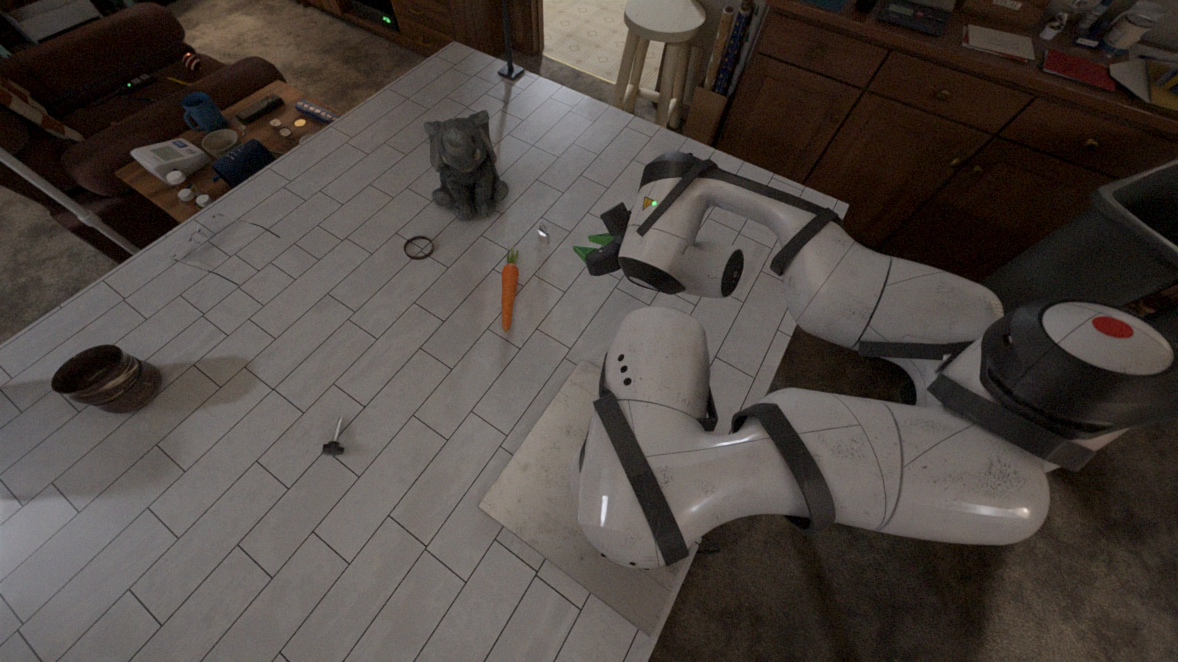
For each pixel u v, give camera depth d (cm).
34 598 62.0
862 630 128.2
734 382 81.2
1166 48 133.3
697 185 53.2
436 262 93.5
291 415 76.1
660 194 54.0
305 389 78.6
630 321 43.8
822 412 34.4
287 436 74.3
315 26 286.3
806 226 47.0
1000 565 137.6
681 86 219.3
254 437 74.1
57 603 61.8
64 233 195.2
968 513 30.4
